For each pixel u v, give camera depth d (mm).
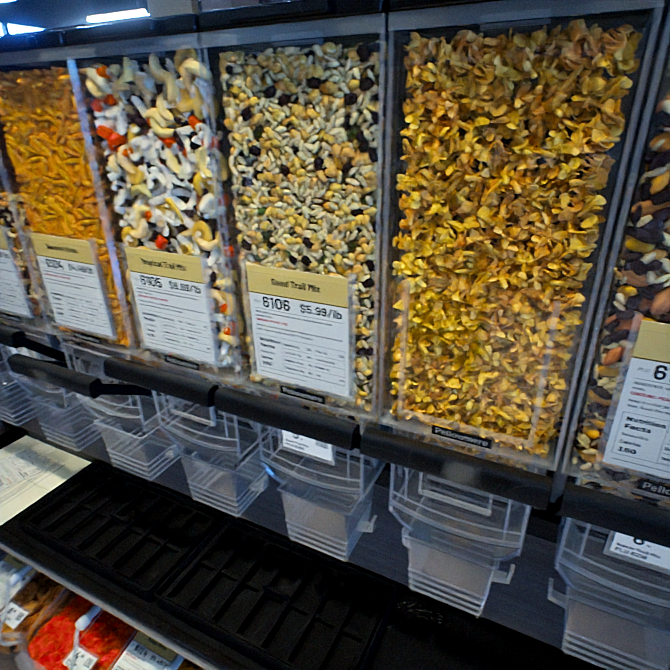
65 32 420
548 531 507
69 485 866
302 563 728
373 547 673
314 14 316
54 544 752
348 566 697
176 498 835
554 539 508
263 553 732
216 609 648
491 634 632
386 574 683
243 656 611
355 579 687
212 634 627
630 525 317
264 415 436
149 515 824
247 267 430
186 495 844
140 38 392
